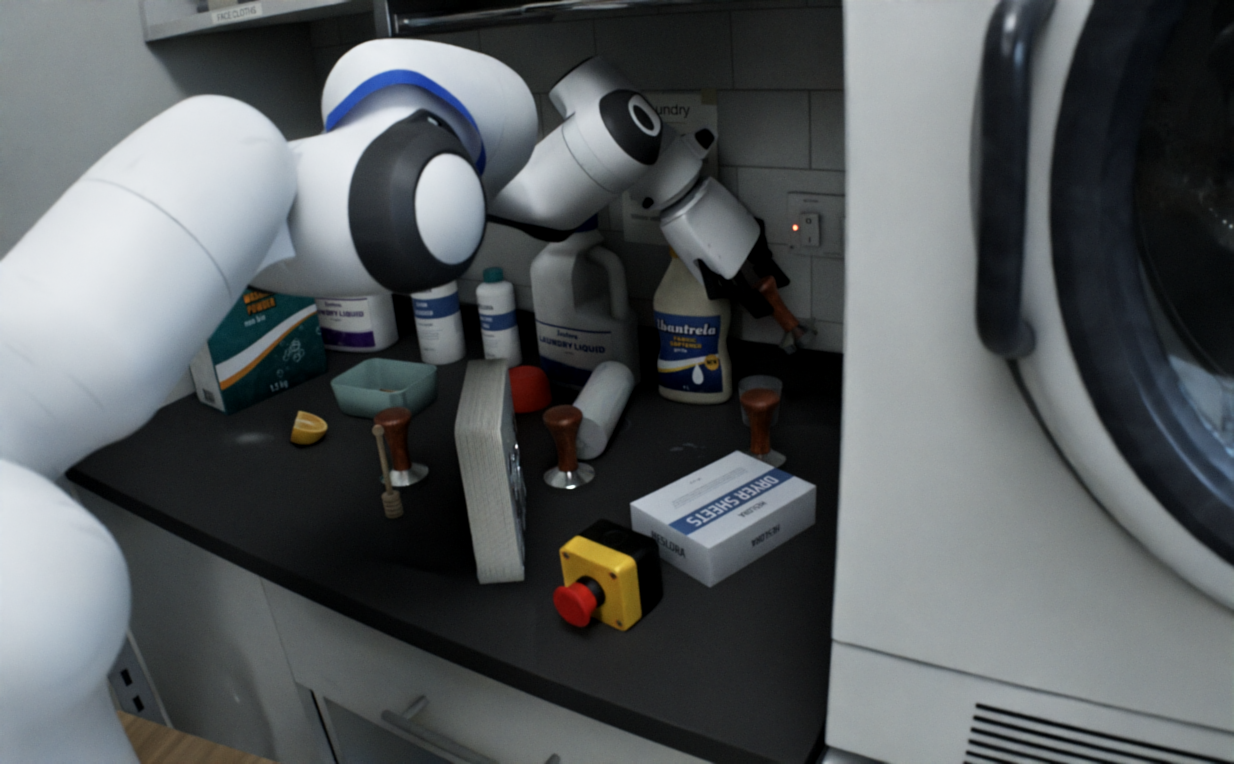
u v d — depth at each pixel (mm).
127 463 1096
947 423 454
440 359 1349
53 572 283
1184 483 356
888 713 547
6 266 370
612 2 750
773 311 1041
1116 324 354
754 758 602
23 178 1036
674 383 1152
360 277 523
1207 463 357
